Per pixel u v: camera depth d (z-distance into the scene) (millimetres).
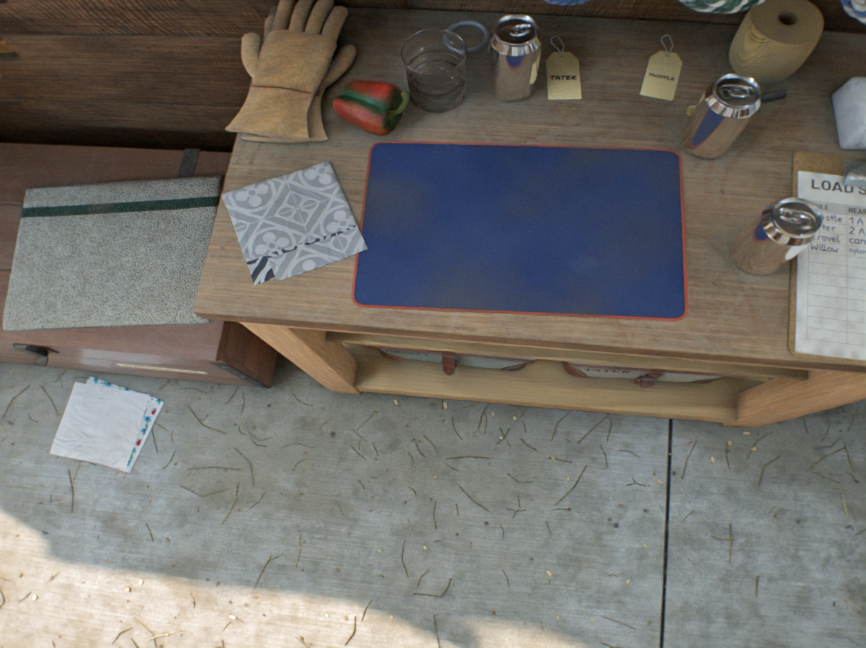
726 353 831
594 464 1570
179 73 1254
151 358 1360
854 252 856
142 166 1394
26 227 1352
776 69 907
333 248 903
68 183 1393
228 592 1531
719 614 1454
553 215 898
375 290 881
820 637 1425
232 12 1071
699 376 1419
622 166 915
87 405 1683
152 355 1272
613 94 953
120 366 1524
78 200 1364
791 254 778
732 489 1533
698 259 870
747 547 1493
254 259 907
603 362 1197
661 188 901
